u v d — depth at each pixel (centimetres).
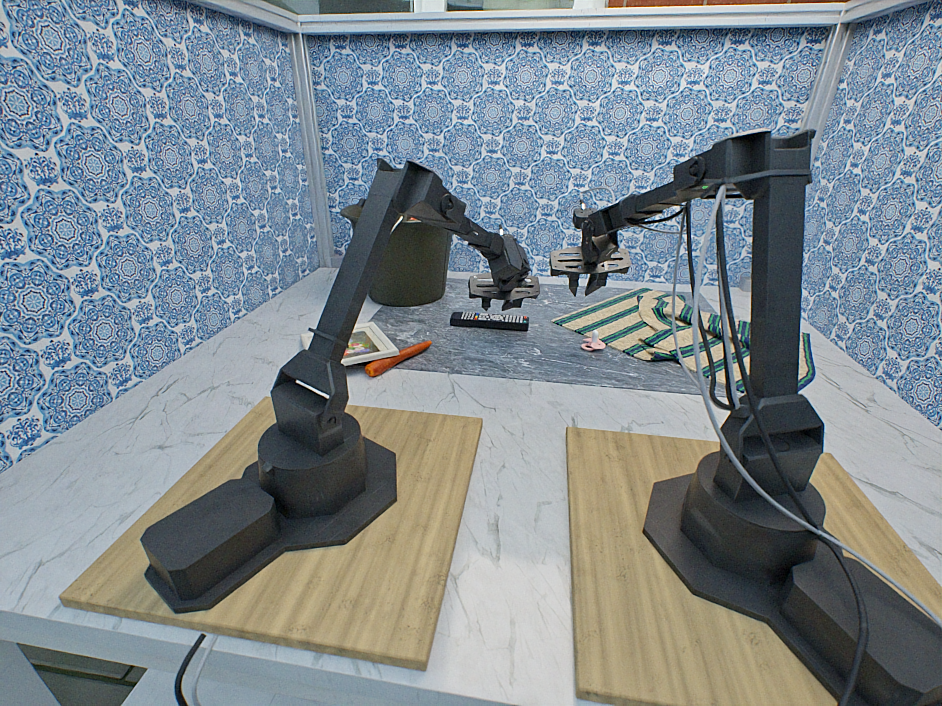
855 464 69.0
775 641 43.7
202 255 101.5
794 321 45.9
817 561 45.3
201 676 49.5
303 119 135.6
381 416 75.9
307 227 145.5
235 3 100.0
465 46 124.4
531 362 96.3
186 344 98.9
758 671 41.3
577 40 119.8
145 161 85.3
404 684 41.9
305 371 54.8
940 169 80.9
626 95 123.5
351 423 60.3
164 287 91.9
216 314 107.4
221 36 101.9
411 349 96.6
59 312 72.1
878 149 96.6
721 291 44.9
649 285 142.1
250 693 90.3
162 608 46.1
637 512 57.9
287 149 131.0
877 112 97.8
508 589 50.3
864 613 38.7
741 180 43.9
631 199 66.0
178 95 91.6
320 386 53.1
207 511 50.4
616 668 41.4
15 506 60.3
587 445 69.6
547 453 70.7
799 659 42.2
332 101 135.8
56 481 64.5
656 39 117.1
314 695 47.4
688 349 99.3
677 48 117.2
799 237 44.8
